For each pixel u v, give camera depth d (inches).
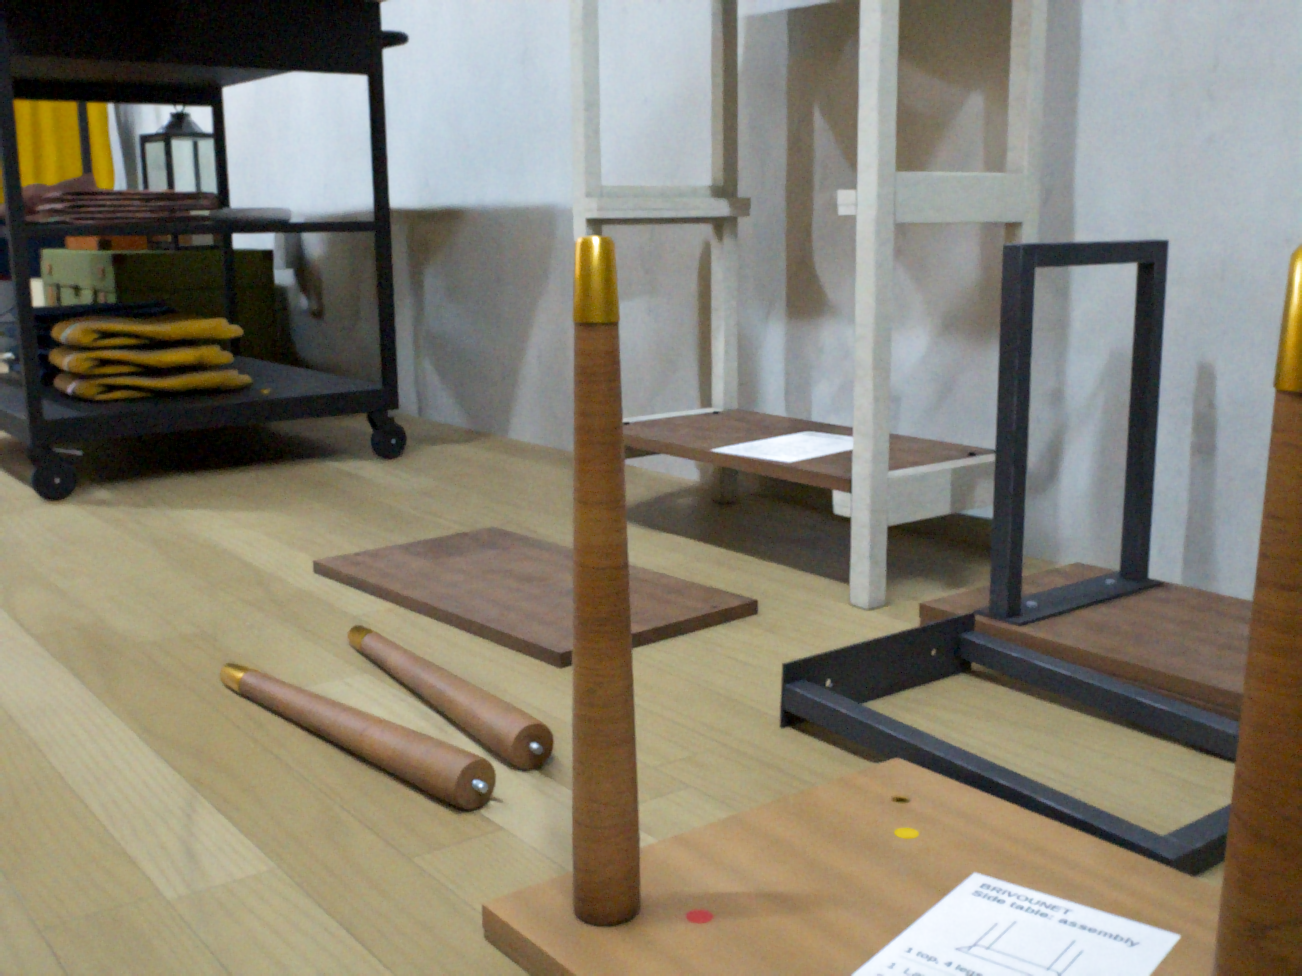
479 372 120.81
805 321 87.16
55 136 177.66
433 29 119.67
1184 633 57.15
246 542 80.72
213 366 110.57
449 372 125.15
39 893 38.57
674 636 61.62
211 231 96.78
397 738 45.98
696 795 44.74
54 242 184.97
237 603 67.82
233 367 123.21
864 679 52.76
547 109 107.21
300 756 48.34
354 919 37.00
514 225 113.18
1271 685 19.23
